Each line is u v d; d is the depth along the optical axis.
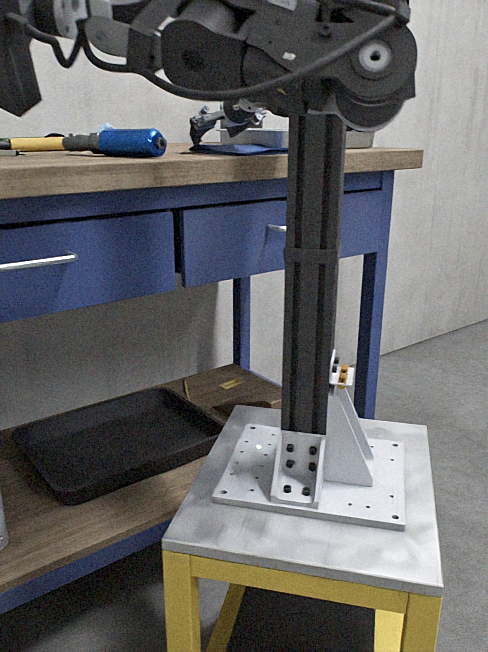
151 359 1.829
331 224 0.693
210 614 1.203
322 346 0.743
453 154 2.475
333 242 0.699
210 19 0.454
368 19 0.426
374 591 0.659
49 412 1.668
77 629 1.168
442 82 2.315
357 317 2.374
